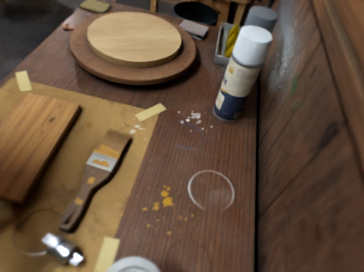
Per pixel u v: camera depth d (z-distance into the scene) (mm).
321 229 302
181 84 711
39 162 486
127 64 655
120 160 533
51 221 440
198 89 708
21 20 2319
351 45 303
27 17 2362
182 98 677
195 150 576
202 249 445
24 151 496
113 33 714
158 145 571
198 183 525
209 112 658
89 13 880
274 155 513
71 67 694
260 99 732
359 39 290
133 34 724
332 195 297
